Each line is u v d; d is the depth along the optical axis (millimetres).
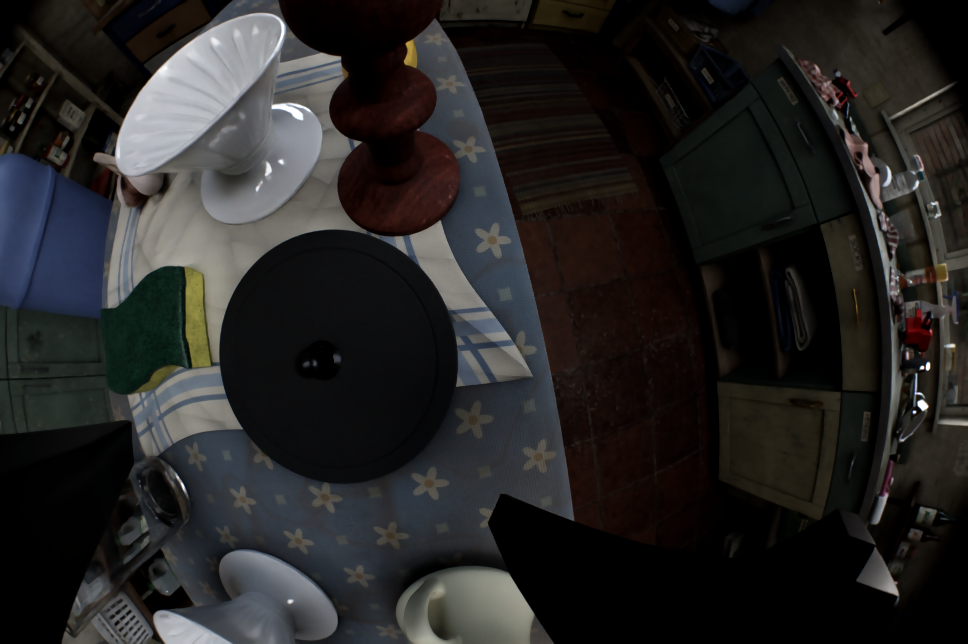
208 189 157
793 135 454
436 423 160
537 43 1234
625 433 1080
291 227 167
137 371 123
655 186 1202
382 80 84
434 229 175
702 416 1125
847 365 421
